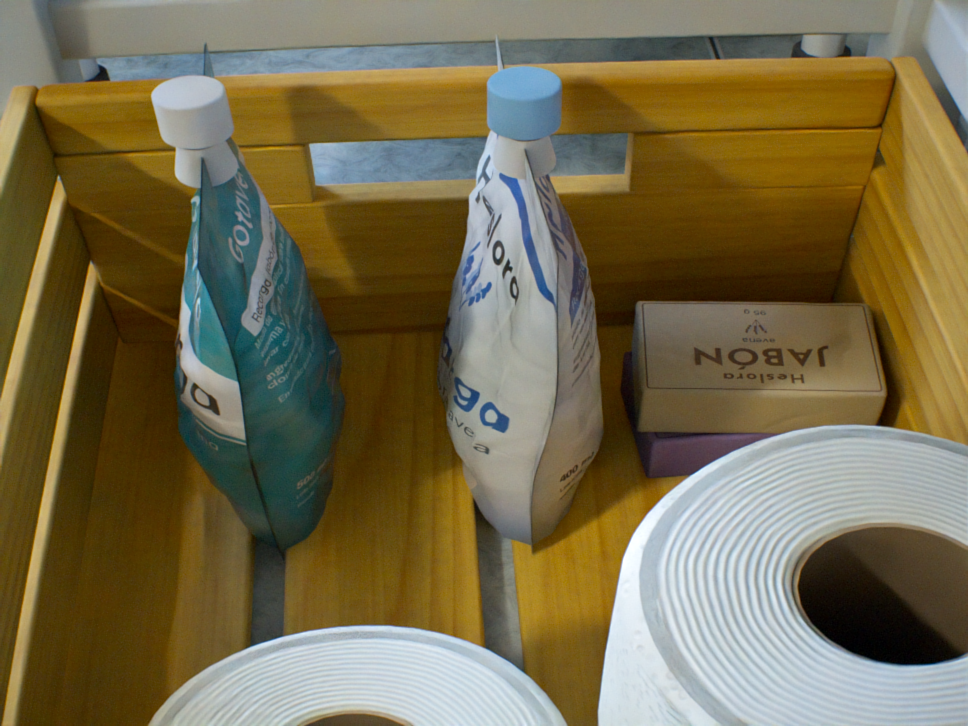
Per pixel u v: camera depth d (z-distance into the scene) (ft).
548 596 1.657
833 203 1.789
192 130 1.279
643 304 1.756
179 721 1.212
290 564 1.694
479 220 1.523
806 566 1.009
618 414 1.867
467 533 1.726
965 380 1.479
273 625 1.673
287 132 1.640
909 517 1.010
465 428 1.611
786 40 2.597
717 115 1.648
